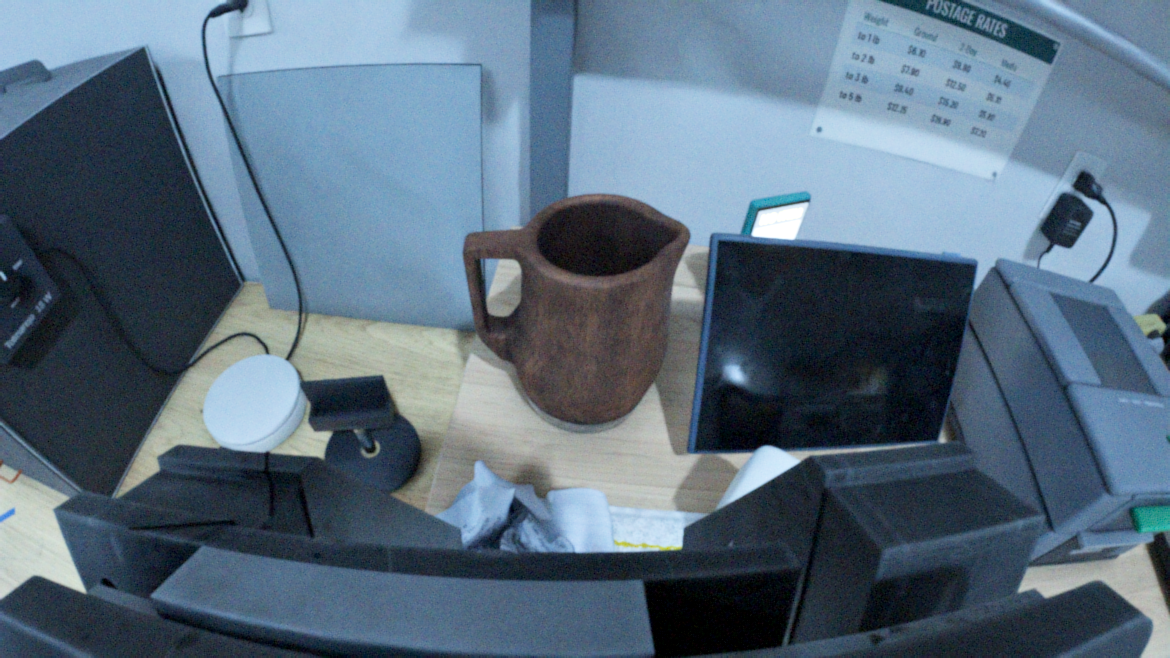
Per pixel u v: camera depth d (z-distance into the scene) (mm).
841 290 365
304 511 58
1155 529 230
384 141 560
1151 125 395
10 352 323
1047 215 526
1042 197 515
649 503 401
